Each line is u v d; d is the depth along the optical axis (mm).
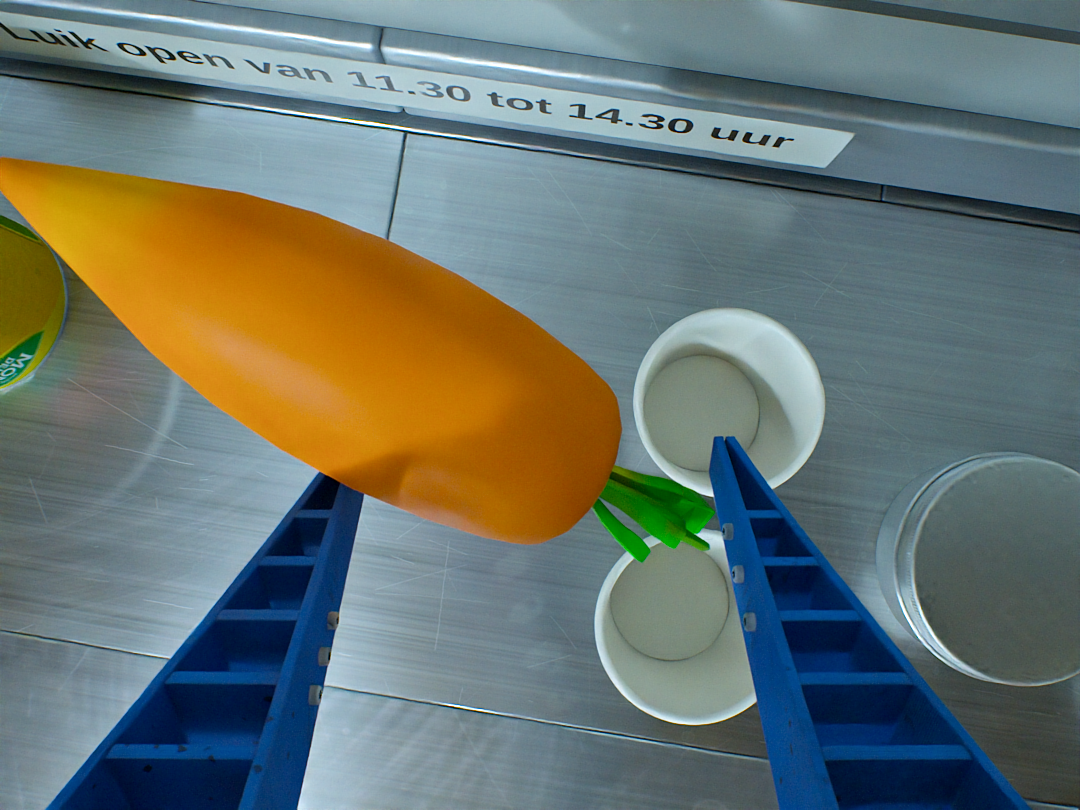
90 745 350
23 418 361
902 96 286
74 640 353
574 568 352
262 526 356
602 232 363
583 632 350
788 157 340
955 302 359
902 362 357
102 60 349
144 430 360
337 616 146
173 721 127
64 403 361
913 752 114
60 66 373
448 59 304
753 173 364
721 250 362
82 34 327
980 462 318
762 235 362
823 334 358
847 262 361
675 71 301
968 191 345
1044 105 275
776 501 158
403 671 350
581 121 337
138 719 119
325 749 348
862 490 353
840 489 353
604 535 353
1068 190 329
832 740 131
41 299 346
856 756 113
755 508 165
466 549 354
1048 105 274
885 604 349
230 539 356
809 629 135
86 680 352
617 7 260
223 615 134
